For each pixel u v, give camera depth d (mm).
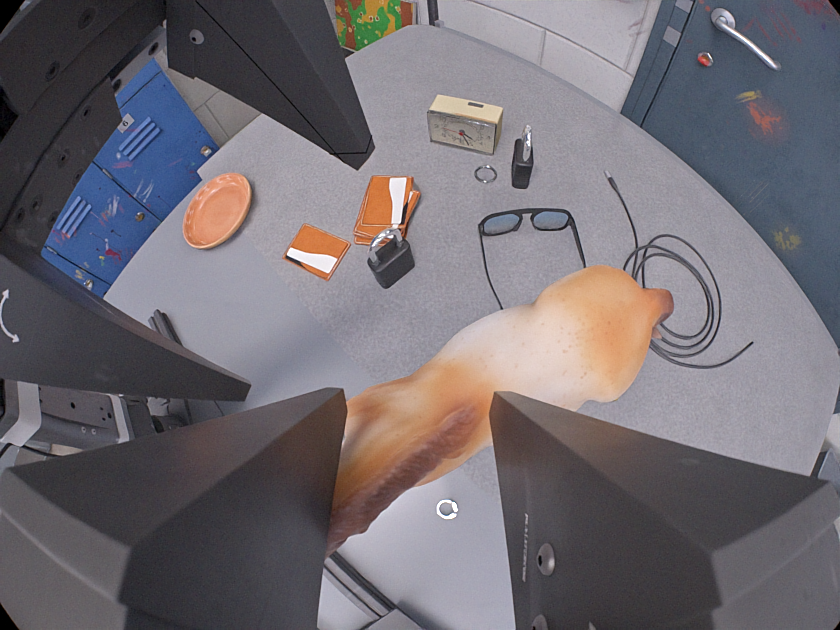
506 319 126
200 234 581
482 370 117
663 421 430
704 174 656
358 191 575
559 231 525
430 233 540
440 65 666
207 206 596
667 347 460
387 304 513
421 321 502
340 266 537
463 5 800
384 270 468
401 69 671
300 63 77
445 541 417
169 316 546
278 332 518
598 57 662
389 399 118
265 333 520
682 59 476
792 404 398
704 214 517
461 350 127
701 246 500
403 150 594
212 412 453
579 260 509
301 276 538
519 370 115
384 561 413
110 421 271
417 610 387
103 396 277
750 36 295
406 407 111
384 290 520
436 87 642
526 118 599
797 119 329
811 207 417
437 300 509
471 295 507
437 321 500
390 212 527
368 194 542
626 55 593
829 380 387
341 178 587
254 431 53
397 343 496
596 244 515
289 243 558
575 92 619
